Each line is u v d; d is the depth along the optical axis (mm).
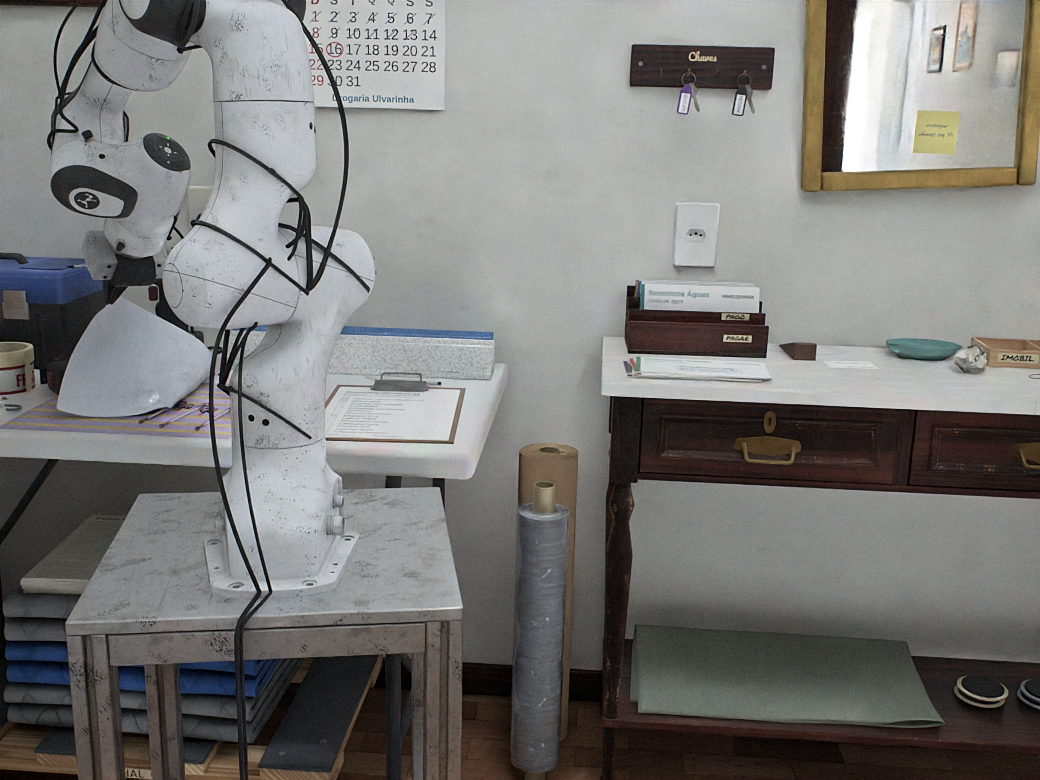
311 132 1216
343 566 1267
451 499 2253
